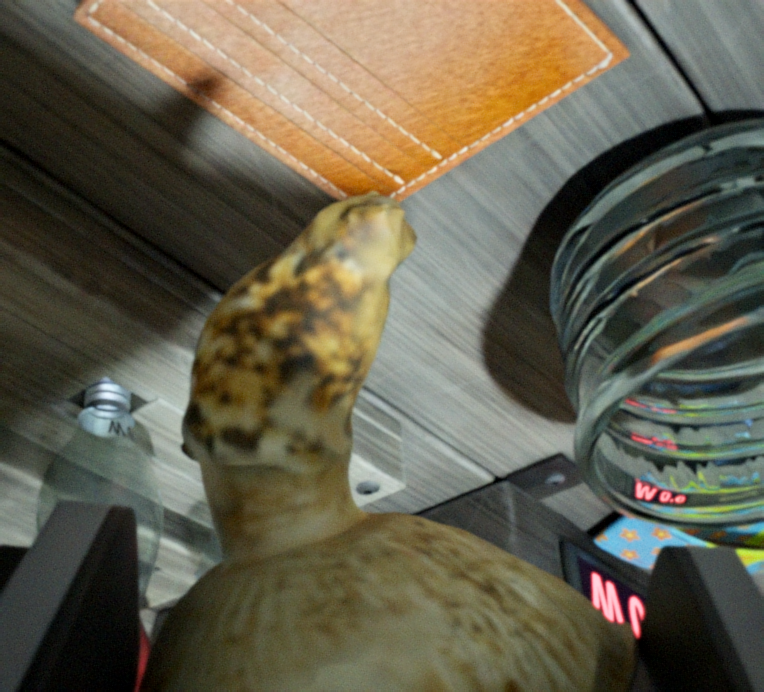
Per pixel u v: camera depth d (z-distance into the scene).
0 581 0.091
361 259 0.100
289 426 0.100
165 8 0.227
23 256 0.258
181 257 0.301
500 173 0.282
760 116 0.269
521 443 0.394
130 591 0.101
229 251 0.300
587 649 0.099
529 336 0.341
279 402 0.099
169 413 0.318
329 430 0.102
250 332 0.101
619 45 0.245
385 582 0.093
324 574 0.094
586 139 0.274
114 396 0.306
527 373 0.358
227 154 0.271
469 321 0.333
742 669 0.079
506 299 0.326
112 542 0.093
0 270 0.261
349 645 0.087
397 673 0.085
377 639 0.087
